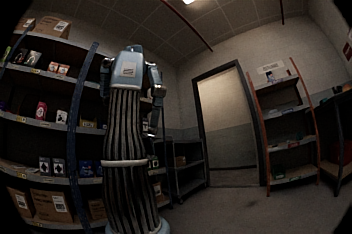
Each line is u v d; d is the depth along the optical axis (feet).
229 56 6.016
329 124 2.100
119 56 2.276
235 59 5.714
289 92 3.747
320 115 2.533
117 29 4.538
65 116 1.924
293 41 3.341
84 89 2.684
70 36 2.595
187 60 8.199
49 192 0.949
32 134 1.339
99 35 3.924
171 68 8.349
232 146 8.905
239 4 3.534
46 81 1.590
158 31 5.373
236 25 4.985
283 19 3.196
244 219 2.144
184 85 8.011
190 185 5.155
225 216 2.602
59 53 1.990
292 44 3.420
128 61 2.344
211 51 6.793
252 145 7.842
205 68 7.047
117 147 1.688
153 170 3.582
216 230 2.004
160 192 3.606
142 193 1.621
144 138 5.103
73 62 2.719
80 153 2.782
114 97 1.978
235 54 5.767
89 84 2.484
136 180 1.652
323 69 2.243
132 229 1.248
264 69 3.705
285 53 3.791
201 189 5.489
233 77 9.604
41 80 1.427
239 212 2.600
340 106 1.556
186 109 7.587
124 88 2.100
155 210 1.708
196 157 6.575
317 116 2.656
